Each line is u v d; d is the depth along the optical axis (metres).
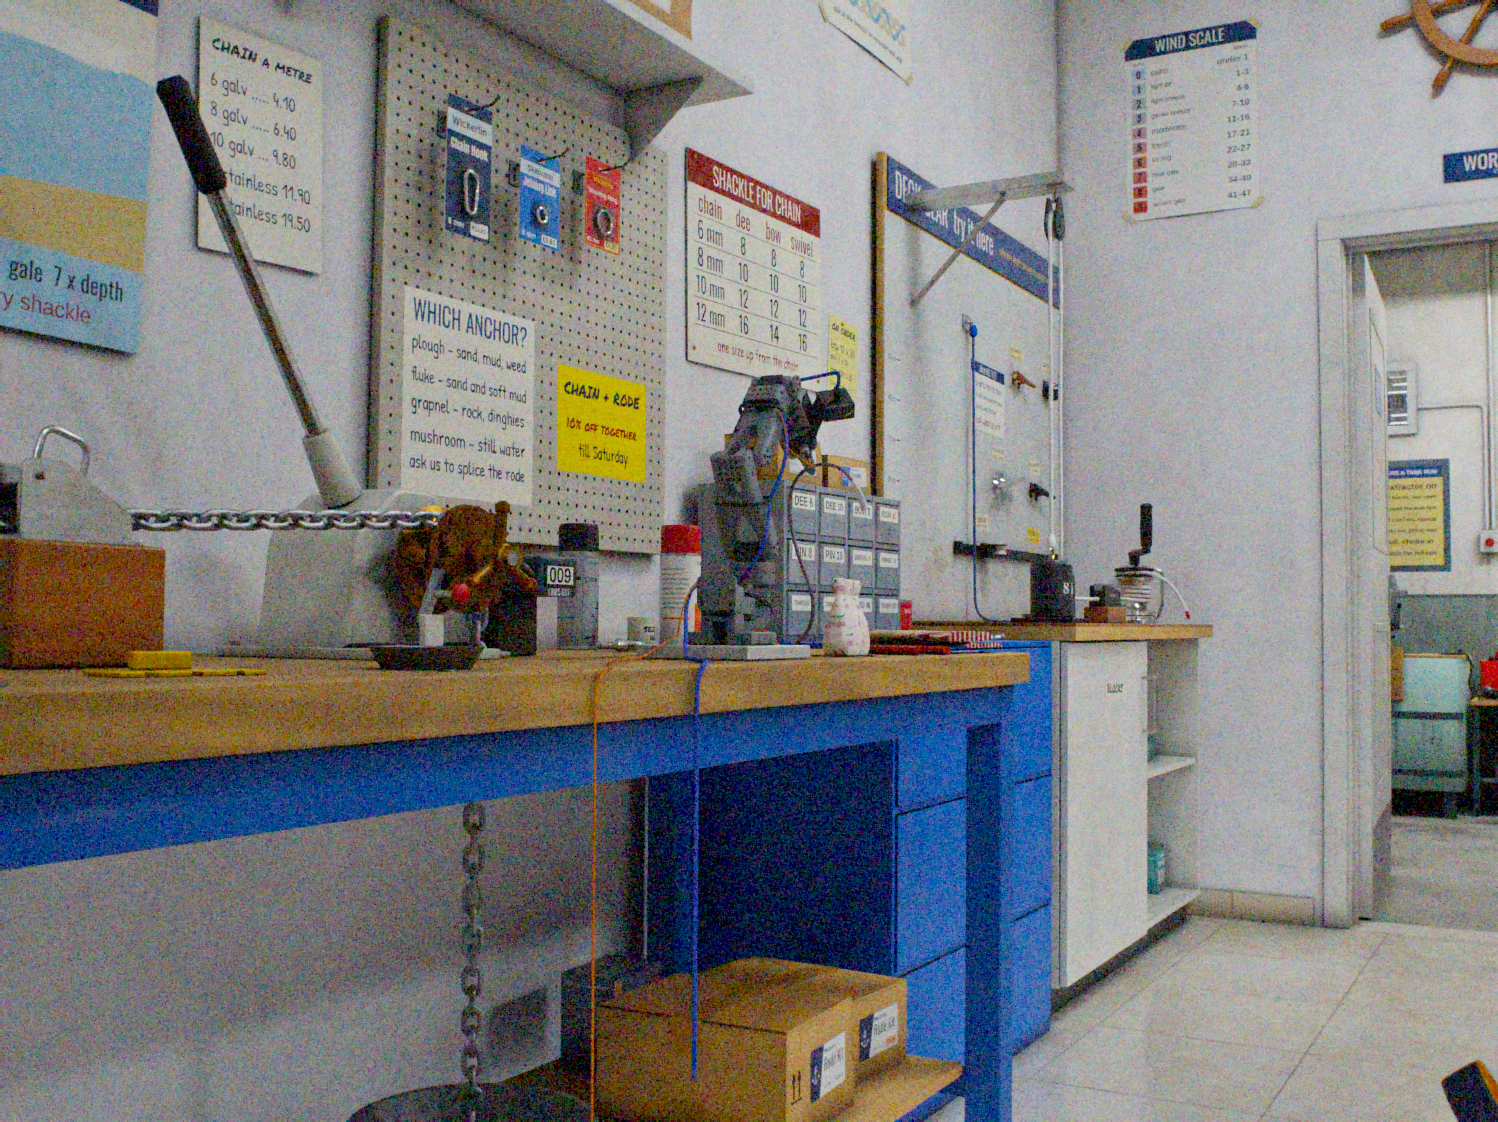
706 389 2.908
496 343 2.318
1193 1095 2.753
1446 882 5.055
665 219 2.744
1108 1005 3.420
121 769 0.936
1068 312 4.803
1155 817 4.474
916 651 2.045
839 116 3.440
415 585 1.680
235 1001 1.882
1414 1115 2.623
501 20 2.338
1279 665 4.420
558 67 2.507
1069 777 3.280
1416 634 7.553
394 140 2.125
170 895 1.799
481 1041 2.295
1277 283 4.468
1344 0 4.395
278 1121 1.938
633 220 2.653
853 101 3.506
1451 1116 2.614
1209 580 4.537
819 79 3.354
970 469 4.015
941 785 2.688
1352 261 4.503
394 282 2.123
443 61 2.218
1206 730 4.522
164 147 1.807
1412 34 4.293
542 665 1.443
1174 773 4.450
